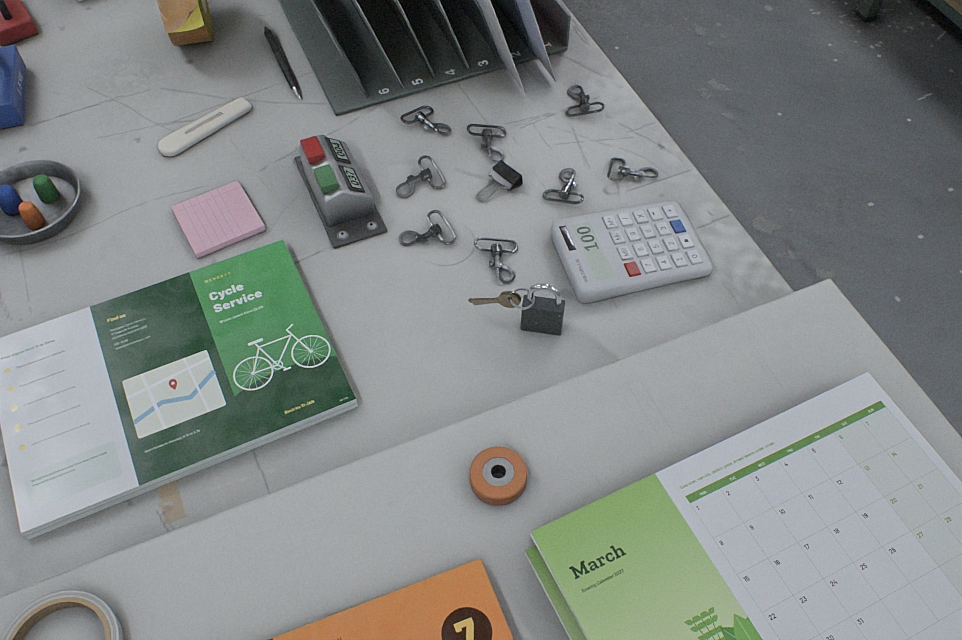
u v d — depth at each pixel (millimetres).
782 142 2166
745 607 584
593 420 698
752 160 2129
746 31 2415
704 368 726
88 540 742
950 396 1754
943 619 580
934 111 2236
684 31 2413
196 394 808
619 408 704
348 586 621
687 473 640
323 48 1105
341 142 969
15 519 752
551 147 1015
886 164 2125
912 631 575
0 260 915
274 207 959
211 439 782
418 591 605
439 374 839
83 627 603
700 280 905
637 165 999
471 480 653
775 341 742
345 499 658
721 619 579
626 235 918
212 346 838
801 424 663
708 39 2394
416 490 663
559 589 600
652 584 593
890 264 1947
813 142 2167
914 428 662
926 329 1847
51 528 745
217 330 849
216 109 1049
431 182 975
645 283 886
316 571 627
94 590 617
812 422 664
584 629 575
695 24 2431
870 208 2042
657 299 891
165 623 605
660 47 2372
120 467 765
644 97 2256
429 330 868
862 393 679
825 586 592
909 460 646
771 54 2359
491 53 1102
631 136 1026
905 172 2110
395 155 1006
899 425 663
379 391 828
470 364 845
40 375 818
